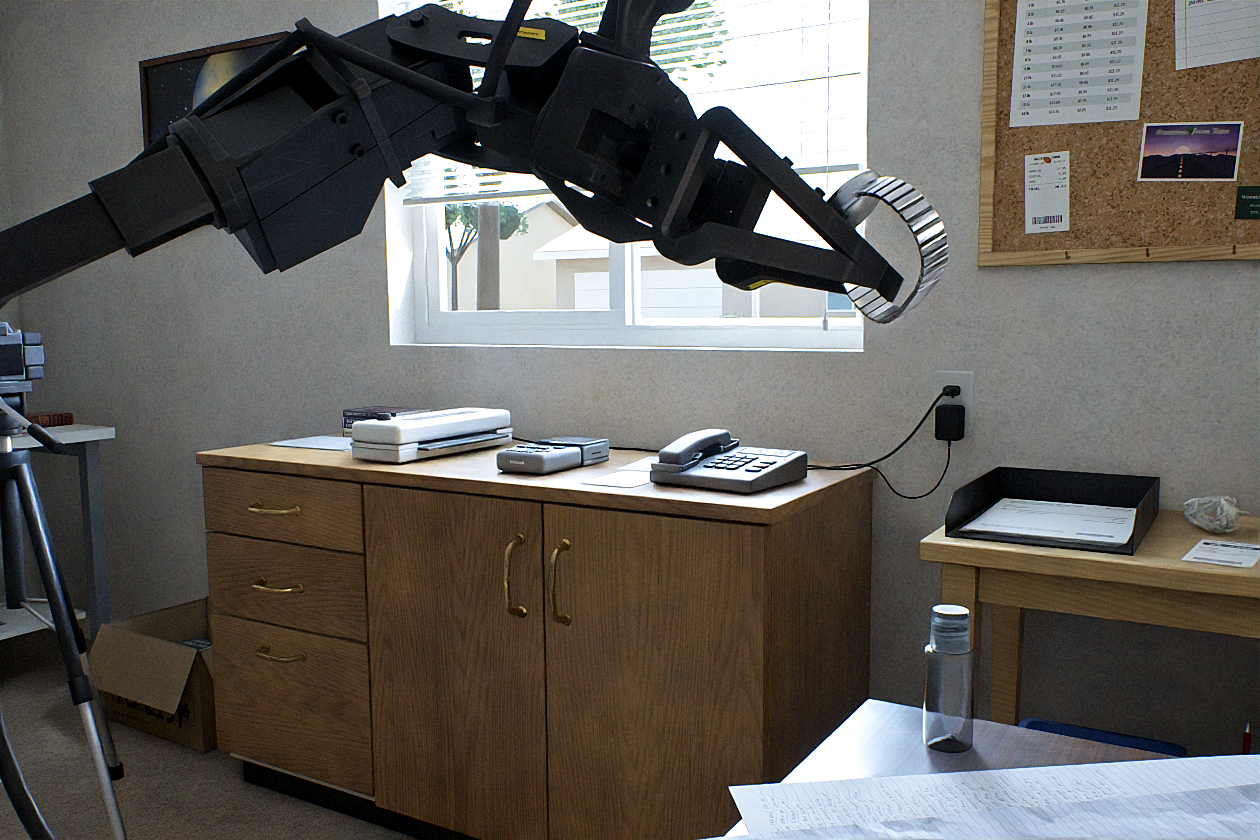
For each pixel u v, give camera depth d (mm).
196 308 2974
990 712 1935
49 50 3207
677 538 1658
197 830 2137
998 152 1818
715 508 1612
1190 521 1567
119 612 3315
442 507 1905
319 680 2122
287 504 2118
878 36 1916
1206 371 1700
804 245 364
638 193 369
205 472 2240
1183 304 1707
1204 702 1751
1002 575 1510
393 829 2127
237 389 2919
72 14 3130
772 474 1719
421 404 2576
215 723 2528
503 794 1899
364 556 2024
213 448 2998
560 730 1817
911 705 2012
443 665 1943
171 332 3042
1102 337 1774
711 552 1630
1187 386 1716
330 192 436
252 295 2849
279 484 2124
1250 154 1629
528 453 1895
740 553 1604
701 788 1682
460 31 427
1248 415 1676
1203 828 637
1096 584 1446
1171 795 675
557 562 1784
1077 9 1732
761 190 438
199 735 2510
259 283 2830
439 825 1990
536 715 1842
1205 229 1670
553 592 1740
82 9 3103
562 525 1771
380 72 403
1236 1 1618
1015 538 1513
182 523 3106
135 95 3018
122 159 3078
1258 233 1634
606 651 1751
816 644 1779
